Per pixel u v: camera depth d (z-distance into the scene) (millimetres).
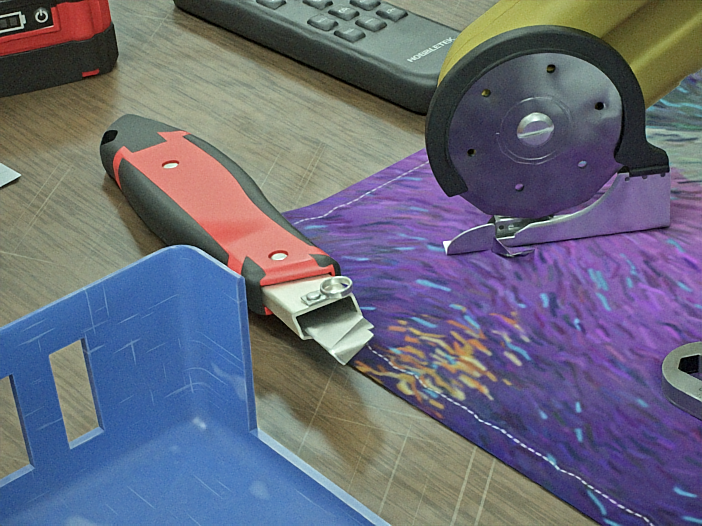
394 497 540
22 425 530
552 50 599
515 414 566
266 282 597
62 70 775
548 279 626
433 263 640
